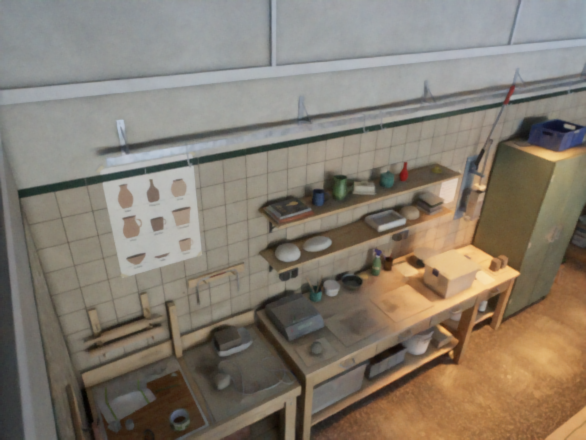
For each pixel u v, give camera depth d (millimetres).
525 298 4569
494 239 4356
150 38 2141
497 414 3622
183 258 2798
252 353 3101
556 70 4066
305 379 2889
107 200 2376
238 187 2786
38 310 1417
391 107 3178
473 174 4079
